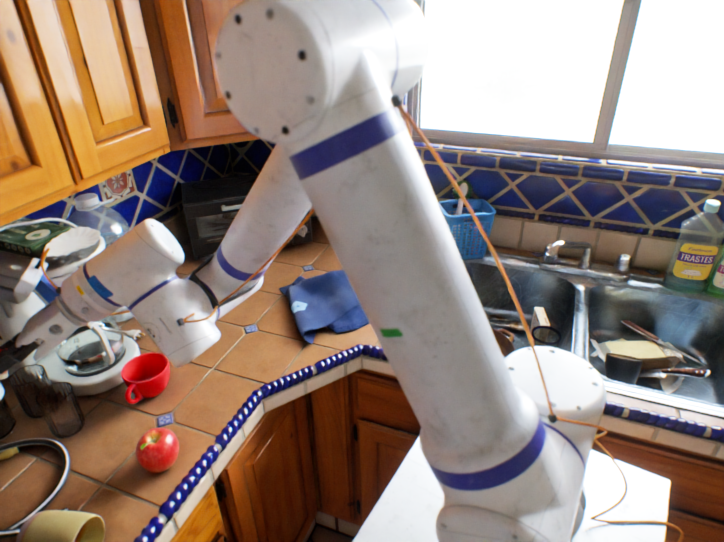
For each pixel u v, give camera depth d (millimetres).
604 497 908
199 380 1173
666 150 1456
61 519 792
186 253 1704
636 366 1253
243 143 1882
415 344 558
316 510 1706
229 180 1698
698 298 1414
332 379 1253
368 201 511
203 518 1048
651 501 899
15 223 1072
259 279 999
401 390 1307
